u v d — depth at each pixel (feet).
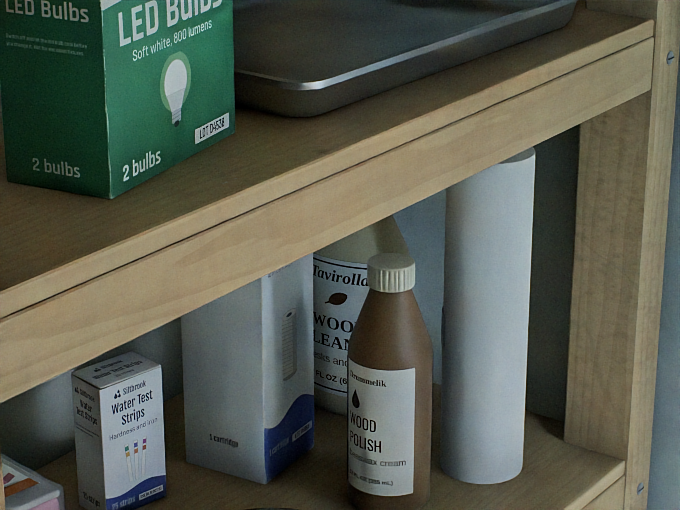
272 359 4.147
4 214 2.739
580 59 3.696
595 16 3.970
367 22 3.891
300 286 4.201
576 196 4.208
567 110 3.690
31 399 4.360
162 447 4.128
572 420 4.405
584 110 3.754
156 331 4.704
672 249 4.263
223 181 2.888
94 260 2.583
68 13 2.717
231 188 2.854
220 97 3.068
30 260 2.554
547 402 4.624
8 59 2.799
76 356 2.592
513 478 4.261
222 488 4.216
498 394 4.153
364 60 3.585
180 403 4.651
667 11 3.952
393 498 4.060
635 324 4.210
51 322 2.532
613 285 4.215
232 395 4.191
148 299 2.699
